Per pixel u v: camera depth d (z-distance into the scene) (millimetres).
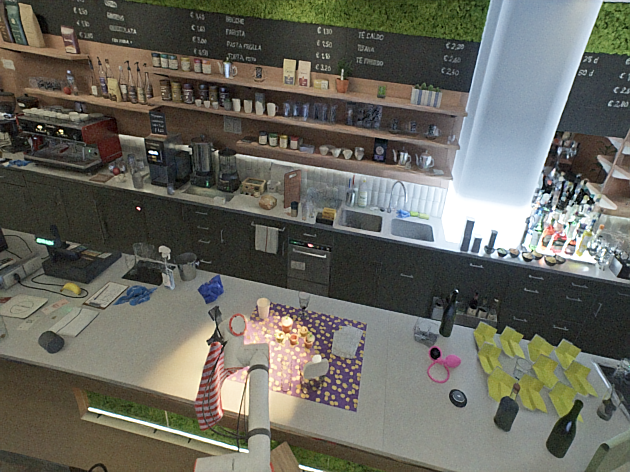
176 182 3854
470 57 3121
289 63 3333
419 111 3388
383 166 3399
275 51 3419
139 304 2305
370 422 1769
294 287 3802
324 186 3903
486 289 3395
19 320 2115
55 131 3709
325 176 3853
